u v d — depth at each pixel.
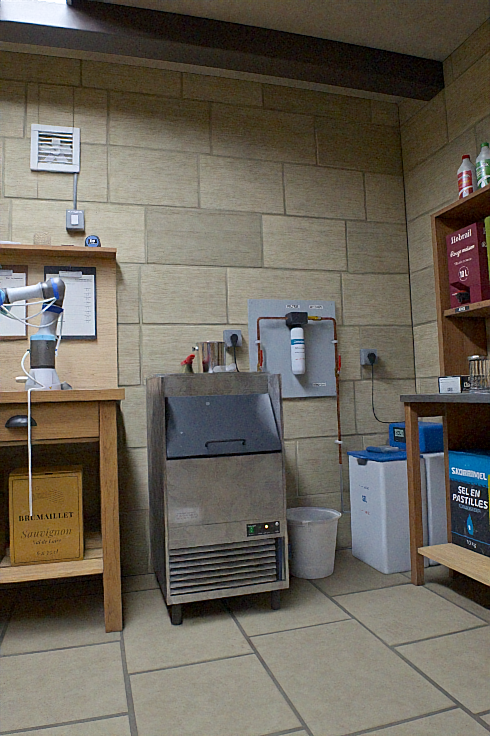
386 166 2.894
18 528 1.833
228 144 2.637
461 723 1.210
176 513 1.824
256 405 2.029
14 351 2.263
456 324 2.258
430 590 2.066
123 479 2.380
